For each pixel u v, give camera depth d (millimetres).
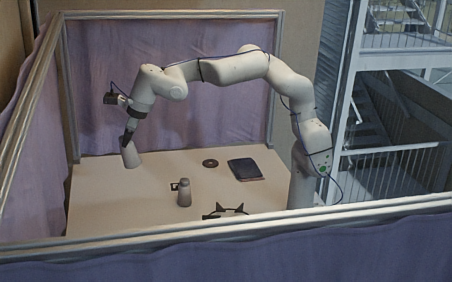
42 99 1352
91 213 1674
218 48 1980
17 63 1663
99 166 1971
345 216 641
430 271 715
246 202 1780
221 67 1356
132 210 1702
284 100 2867
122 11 1761
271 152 2155
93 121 1981
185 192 1704
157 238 581
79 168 1949
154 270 568
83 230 1586
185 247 578
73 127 1934
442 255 709
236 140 2226
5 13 1494
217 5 2483
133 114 1370
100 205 1721
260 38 2006
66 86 1840
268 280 632
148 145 2099
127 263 558
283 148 3035
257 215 633
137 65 1911
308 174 1615
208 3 2465
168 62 1948
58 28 1516
